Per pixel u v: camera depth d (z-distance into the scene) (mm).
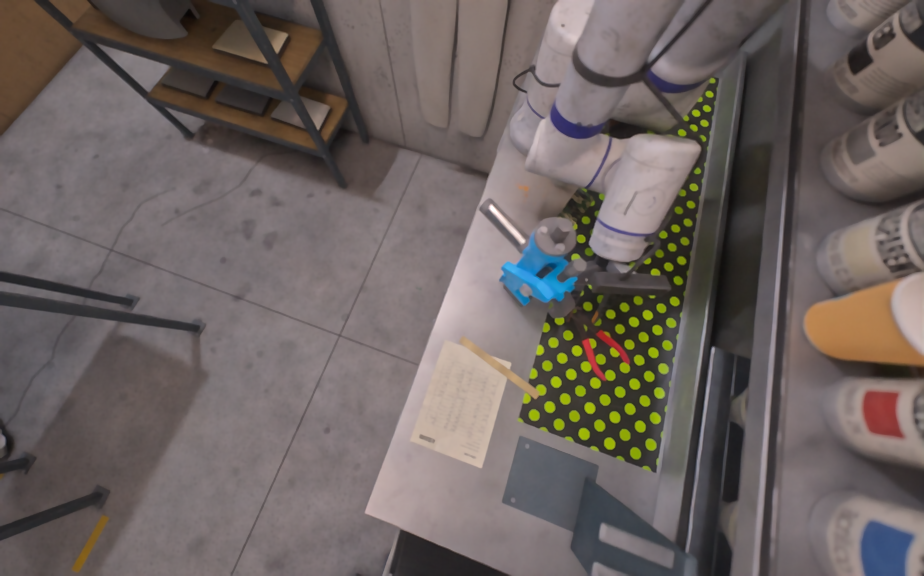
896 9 408
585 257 729
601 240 520
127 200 1798
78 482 1412
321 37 1290
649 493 601
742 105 804
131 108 1974
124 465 1431
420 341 1588
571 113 453
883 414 268
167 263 1696
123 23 1264
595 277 495
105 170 1851
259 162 1871
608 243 509
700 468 430
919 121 308
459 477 606
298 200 1803
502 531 583
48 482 1411
